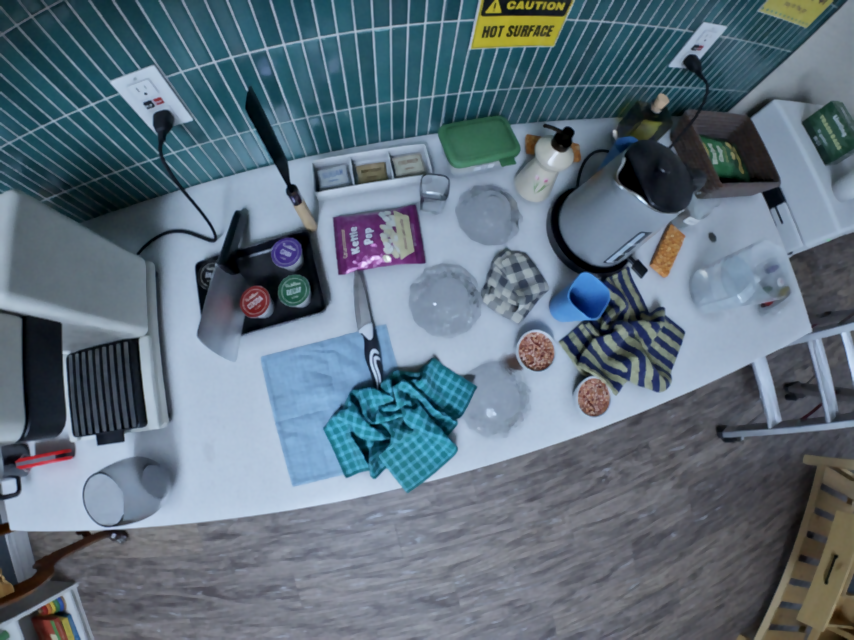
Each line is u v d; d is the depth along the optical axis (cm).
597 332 57.0
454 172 64.0
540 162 53.2
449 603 125.3
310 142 60.9
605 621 124.5
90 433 45.4
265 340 56.4
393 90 53.4
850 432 148.7
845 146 51.8
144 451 50.9
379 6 37.9
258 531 128.0
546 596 127.1
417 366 56.8
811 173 58.6
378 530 131.3
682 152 67.9
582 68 54.9
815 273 171.1
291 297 53.2
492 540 132.3
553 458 140.9
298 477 51.9
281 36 38.7
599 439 143.4
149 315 52.9
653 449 143.2
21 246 28.6
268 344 56.3
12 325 28.0
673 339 59.7
